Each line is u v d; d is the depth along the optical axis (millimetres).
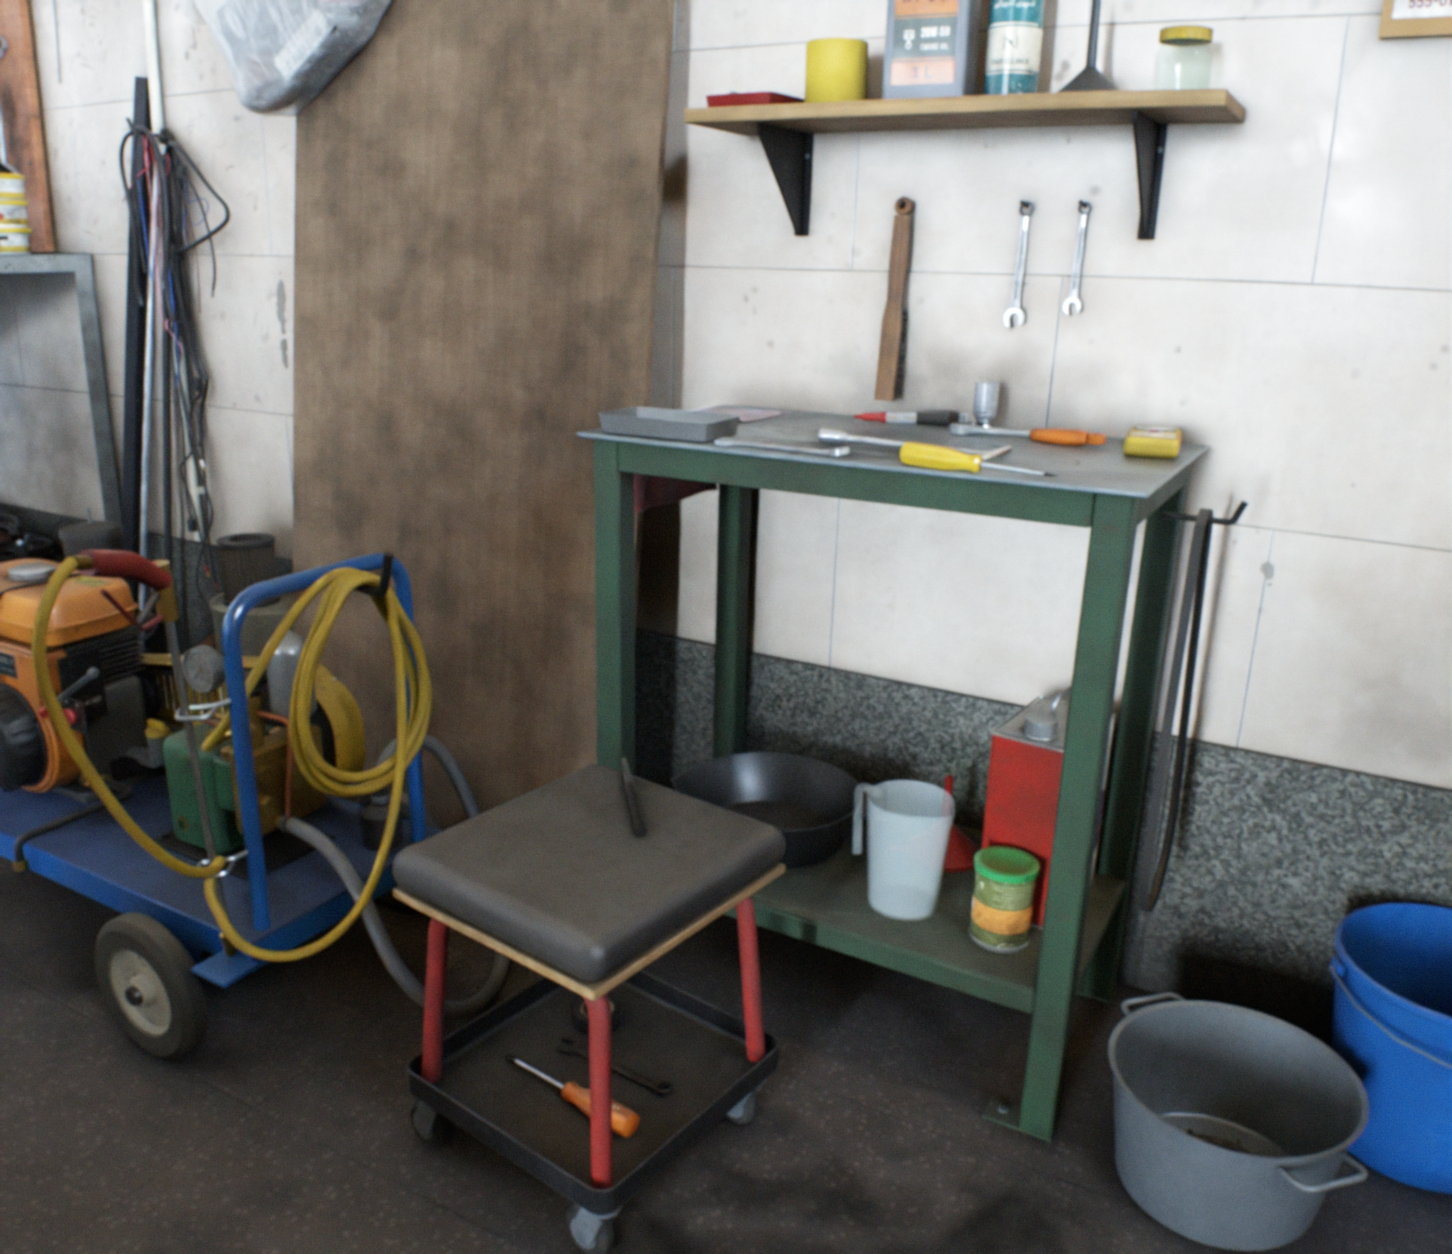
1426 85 1292
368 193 1959
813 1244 1268
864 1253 1257
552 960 1125
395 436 2008
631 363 1758
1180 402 1510
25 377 2733
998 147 1540
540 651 1923
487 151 1830
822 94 1509
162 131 2270
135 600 2610
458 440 1942
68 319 2596
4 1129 1388
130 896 1569
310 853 1679
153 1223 1262
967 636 1734
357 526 2083
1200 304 1469
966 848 1668
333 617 1406
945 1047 1595
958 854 1657
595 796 1393
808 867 1650
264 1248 1238
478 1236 1266
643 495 1648
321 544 2133
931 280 1627
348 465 2072
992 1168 1382
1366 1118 1246
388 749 1691
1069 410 1580
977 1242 1274
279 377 2309
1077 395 1570
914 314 1651
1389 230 1347
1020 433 1495
